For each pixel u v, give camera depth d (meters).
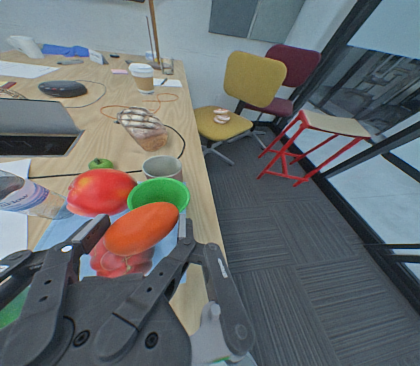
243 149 1.591
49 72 0.686
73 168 0.332
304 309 0.735
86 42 1.032
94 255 0.189
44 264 0.081
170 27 1.009
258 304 0.726
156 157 0.267
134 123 0.336
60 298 0.063
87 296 0.068
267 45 1.164
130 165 0.359
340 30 1.102
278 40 1.126
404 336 0.712
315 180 1.362
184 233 0.116
